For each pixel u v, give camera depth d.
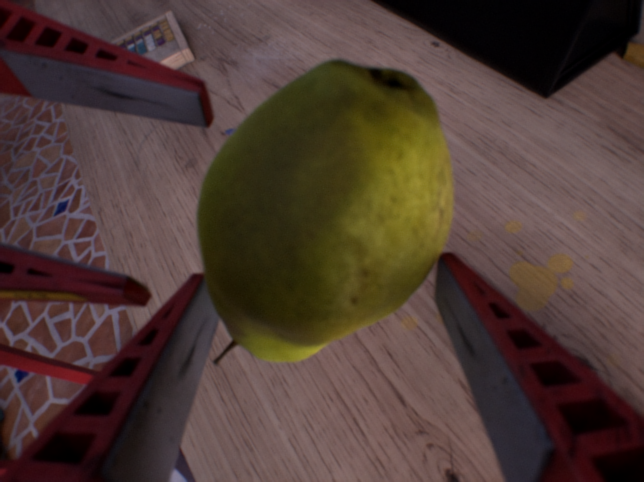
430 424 0.196
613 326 0.197
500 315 0.079
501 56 0.295
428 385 0.206
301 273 0.067
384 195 0.066
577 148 0.256
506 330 0.072
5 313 1.481
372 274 0.071
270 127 0.067
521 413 0.057
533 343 0.069
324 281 0.068
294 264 0.066
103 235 0.313
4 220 1.779
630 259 0.212
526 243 0.232
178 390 0.079
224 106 0.359
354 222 0.065
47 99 0.110
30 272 0.077
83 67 0.094
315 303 0.070
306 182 0.063
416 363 0.213
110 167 0.355
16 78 0.103
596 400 0.054
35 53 0.091
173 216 0.305
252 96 0.357
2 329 1.444
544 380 0.065
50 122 2.119
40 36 0.094
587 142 0.256
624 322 0.197
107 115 0.401
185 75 0.097
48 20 0.095
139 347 0.077
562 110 0.274
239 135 0.071
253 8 0.443
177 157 0.339
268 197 0.065
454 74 0.316
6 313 1.479
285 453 0.204
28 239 1.664
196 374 0.090
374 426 0.202
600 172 0.243
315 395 0.216
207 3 0.479
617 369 0.187
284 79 0.360
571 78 0.280
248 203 0.066
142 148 0.357
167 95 0.099
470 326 0.080
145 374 0.069
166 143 0.352
